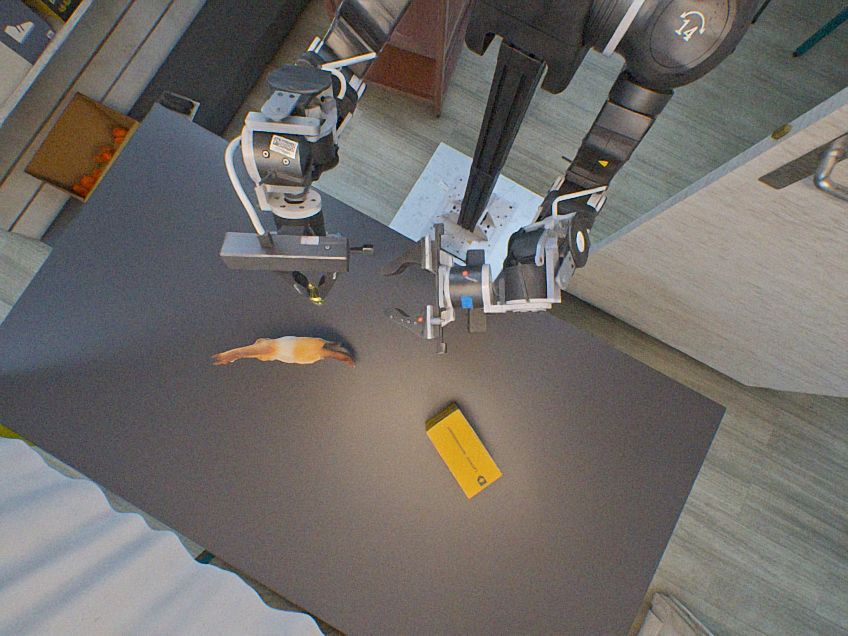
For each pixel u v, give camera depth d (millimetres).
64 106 1247
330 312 706
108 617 486
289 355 574
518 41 379
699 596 1355
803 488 1404
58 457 670
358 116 1581
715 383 1451
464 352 699
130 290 709
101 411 680
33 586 471
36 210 1322
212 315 704
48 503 581
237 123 1573
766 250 705
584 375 695
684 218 738
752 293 857
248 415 681
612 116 386
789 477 1409
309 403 685
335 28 409
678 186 1552
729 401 1443
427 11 1239
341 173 1548
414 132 1573
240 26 1497
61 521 576
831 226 584
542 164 1559
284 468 670
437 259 414
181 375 690
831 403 1445
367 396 687
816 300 766
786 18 1655
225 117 1521
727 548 1376
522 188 1048
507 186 1048
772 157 527
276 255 316
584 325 1476
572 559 655
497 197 1033
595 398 690
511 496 667
